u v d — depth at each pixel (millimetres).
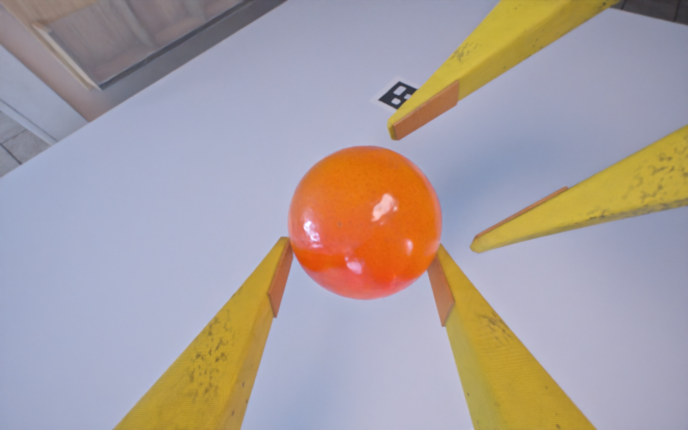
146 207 384
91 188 405
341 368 276
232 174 407
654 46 518
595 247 327
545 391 63
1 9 414
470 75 109
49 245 360
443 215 358
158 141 448
